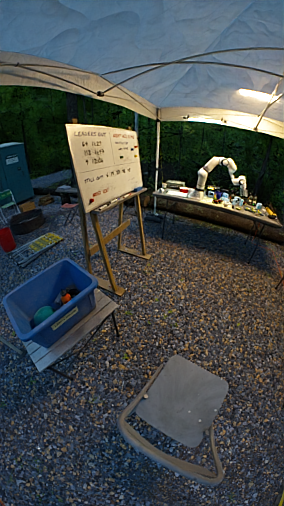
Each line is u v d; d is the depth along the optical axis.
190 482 0.326
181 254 2.192
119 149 1.195
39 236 2.630
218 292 1.626
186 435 0.399
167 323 1.355
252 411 0.648
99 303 0.969
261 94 0.915
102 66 0.712
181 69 0.967
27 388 0.796
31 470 0.300
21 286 0.747
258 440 0.456
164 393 0.569
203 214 2.984
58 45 0.366
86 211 1.042
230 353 1.071
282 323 1.200
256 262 2.034
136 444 0.234
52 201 4.287
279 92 0.751
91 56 0.564
